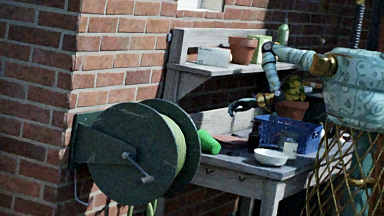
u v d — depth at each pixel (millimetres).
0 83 3441
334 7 6052
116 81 3624
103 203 3718
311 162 4131
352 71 3940
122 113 3345
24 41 3389
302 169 4026
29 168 3418
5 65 3429
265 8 4933
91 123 3481
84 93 3423
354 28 4073
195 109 4360
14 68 3414
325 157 4322
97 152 3372
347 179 4040
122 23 3576
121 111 3346
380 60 3915
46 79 3365
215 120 4374
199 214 4649
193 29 4103
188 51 4169
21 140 3425
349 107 3958
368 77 3910
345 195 4056
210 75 3897
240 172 3899
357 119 3936
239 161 3902
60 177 3381
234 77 4716
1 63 3437
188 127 3458
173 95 3979
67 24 3318
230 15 4517
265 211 3854
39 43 3365
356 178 4028
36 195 3416
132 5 3624
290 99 4862
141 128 3320
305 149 4283
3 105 3443
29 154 3413
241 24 4664
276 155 3964
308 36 5683
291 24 5357
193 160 3459
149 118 3305
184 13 4055
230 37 4356
